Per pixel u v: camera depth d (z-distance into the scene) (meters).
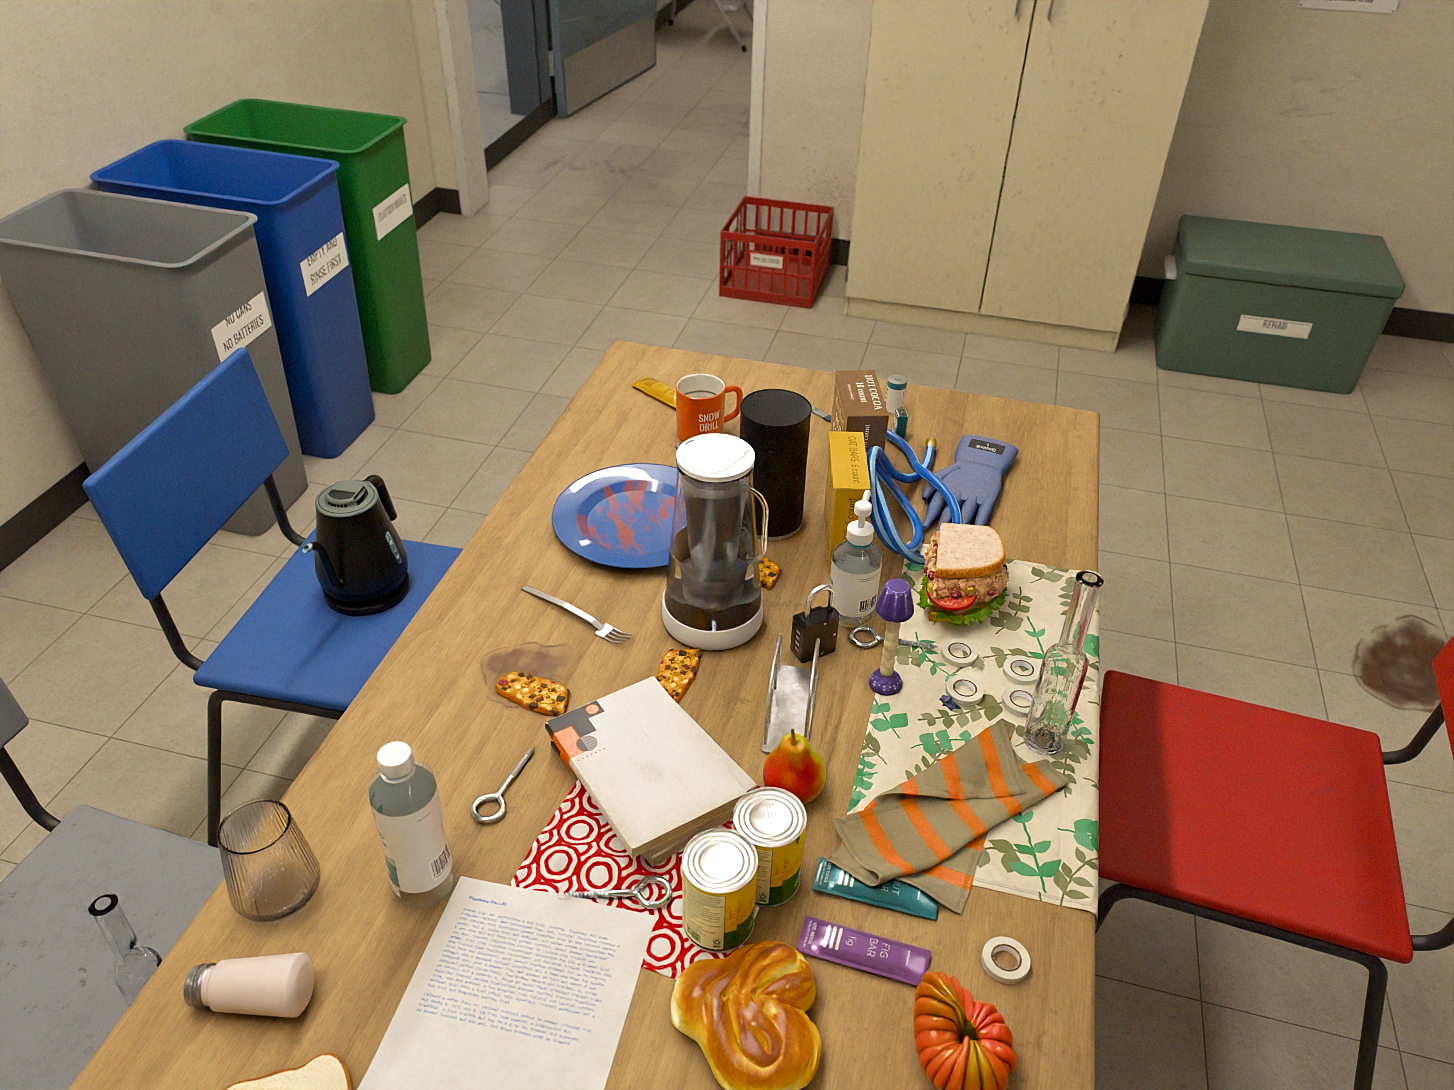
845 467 1.561
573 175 4.839
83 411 2.727
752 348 3.679
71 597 2.661
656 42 6.474
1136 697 1.846
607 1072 1.045
